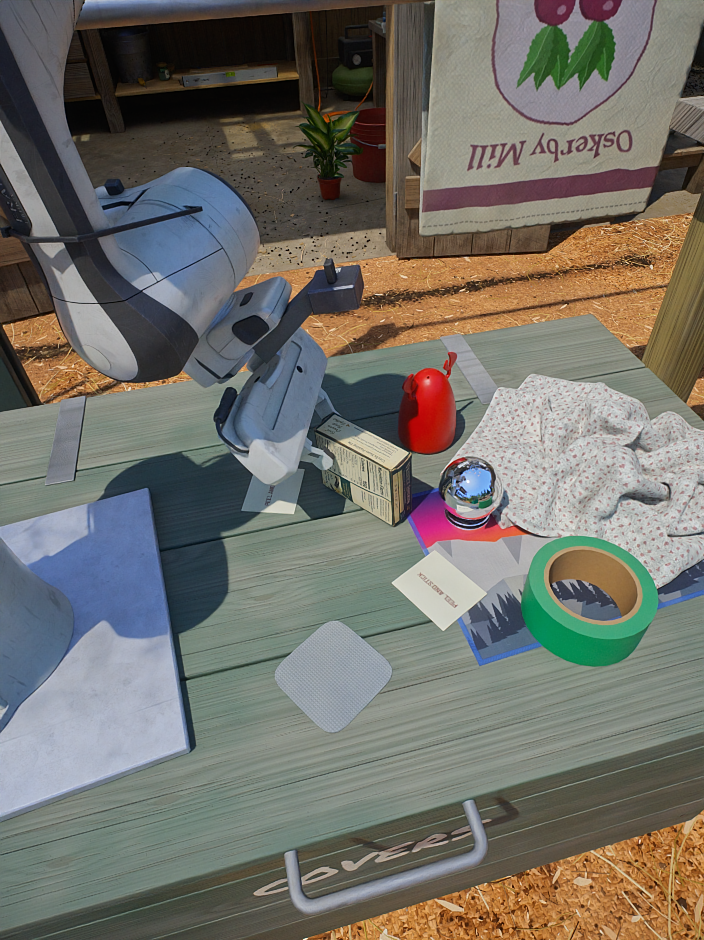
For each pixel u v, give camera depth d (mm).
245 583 602
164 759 476
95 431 783
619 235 2480
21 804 451
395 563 613
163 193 434
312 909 412
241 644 553
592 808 692
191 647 553
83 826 449
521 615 563
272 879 573
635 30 936
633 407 673
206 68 4072
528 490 663
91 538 636
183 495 694
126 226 375
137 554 618
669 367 1002
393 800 454
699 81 4216
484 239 2336
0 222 1936
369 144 2878
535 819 662
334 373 857
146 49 3814
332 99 4260
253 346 541
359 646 545
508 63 926
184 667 539
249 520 662
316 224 2677
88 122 4060
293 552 628
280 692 518
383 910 818
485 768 468
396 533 641
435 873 424
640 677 516
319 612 574
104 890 419
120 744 480
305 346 664
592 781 607
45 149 321
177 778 471
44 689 516
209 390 839
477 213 1081
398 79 1983
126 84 3882
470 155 1010
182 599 591
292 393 607
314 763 475
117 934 577
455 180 1034
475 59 913
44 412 817
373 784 463
